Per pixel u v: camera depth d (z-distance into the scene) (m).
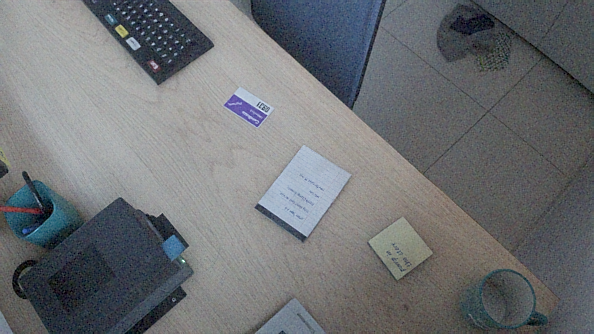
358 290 0.671
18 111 0.807
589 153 1.576
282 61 0.848
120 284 0.552
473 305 0.596
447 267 0.684
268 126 0.789
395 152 0.766
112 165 0.759
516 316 0.603
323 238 0.704
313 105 0.807
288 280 0.677
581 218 1.034
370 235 0.706
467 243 0.700
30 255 0.694
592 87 1.605
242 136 0.781
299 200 0.722
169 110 0.804
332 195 0.726
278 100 0.812
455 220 0.715
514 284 0.613
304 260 0.690
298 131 0.785
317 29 0.963
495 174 1.544
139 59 0.826
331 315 0.656
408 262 0.678
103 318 0.541
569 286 0.748
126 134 0.784
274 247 0.698
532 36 1.685
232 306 0.662
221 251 0.696
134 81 0.831
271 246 0.699
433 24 1.821
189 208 0.726
